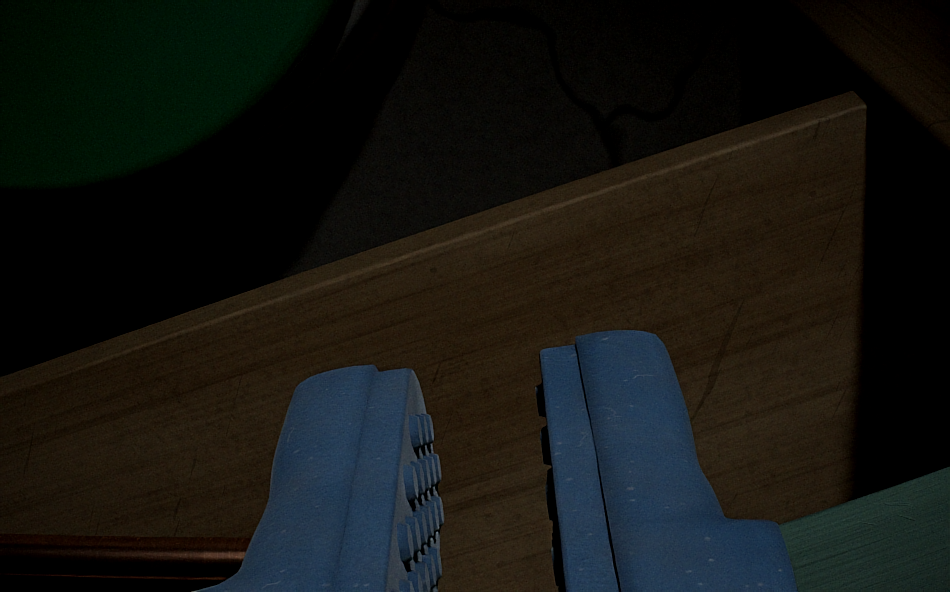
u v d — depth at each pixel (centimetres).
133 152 57.9
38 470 58.7
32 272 80.4
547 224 53.6
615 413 9.2
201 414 57.4
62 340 82.8
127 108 56.8
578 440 9.0
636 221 53.6
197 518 60.2
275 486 9.2
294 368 56.4
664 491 8.0
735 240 54.1
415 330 55.7
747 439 59.0
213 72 56.2
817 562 25.8
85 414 57.3
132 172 58.5
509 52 74.7
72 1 54.4
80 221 78.8
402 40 74.2
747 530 7.4
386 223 79.6
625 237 53.9
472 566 61.9
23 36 55.0
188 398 57.0
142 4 54.6
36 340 82.7
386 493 8.7
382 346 56.0
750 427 58.7
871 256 54.7
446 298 55.0
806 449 59.4
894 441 59.4
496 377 56.9
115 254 80.0
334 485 8.8
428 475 10.2
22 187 58.6
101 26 55.0
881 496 26.8
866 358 57.1
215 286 81.3
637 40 74.6
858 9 57.9
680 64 75.3
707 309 55.7
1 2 54.2
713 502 8.0
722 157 52.4
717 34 74.5
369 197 78.8
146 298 81.5
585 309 55.5
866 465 60.0
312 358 56.2
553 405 9.6
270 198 78.6
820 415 58.5
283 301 54.9
